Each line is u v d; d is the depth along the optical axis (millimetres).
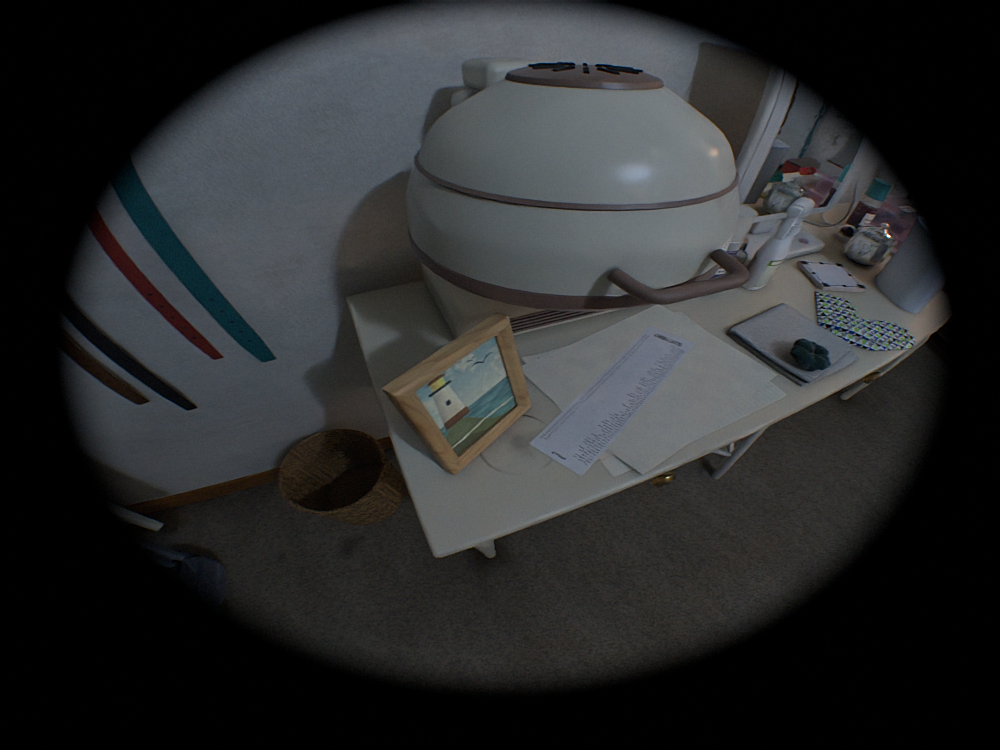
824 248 758
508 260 261
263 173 437
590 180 222
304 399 842
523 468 406
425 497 383
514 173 230
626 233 239
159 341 570
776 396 471
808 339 533
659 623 810
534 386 489
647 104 226
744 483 1080
